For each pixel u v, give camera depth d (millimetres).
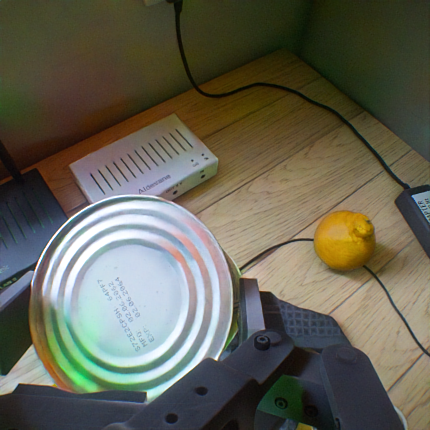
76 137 525
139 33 462
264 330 103
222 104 580
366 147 551
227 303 124
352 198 502
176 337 123
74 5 383
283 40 660
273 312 122
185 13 482
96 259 133
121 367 123
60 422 72
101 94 497
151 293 128
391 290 437
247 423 80
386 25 544
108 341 126
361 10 565
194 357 121
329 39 643
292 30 654
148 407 69
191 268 128
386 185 516
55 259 135
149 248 132
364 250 394
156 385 121
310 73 631
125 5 421
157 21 465
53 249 137
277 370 89
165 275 129
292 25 643
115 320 128
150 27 465
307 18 655
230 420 77
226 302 124
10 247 400
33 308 132
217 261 127
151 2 429
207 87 598
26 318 128
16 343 122
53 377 124
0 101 411
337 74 670
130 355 124
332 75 680
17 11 352
